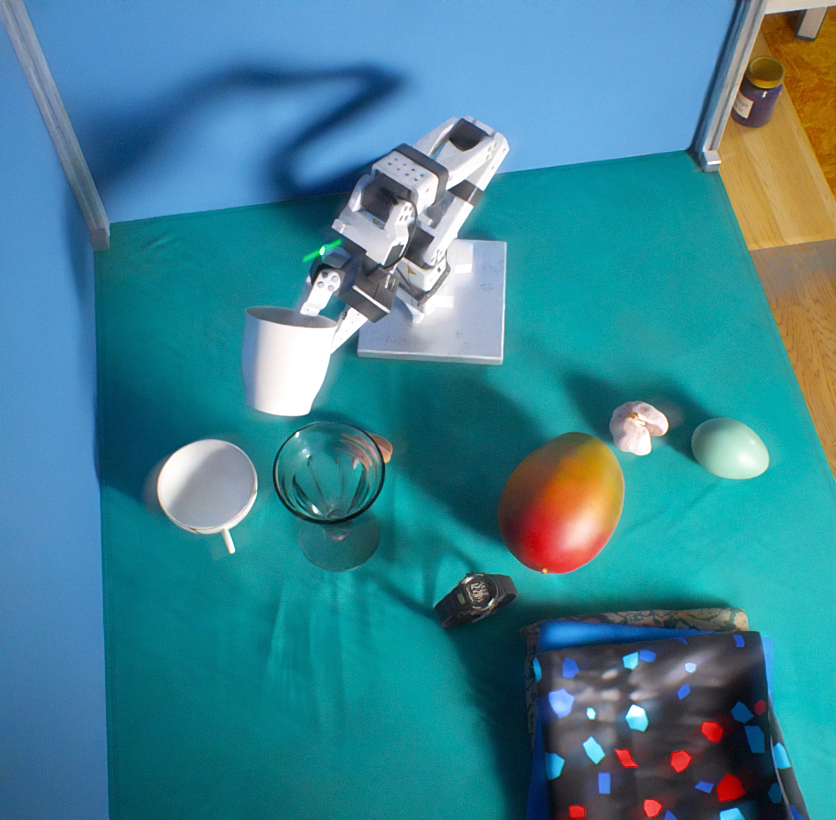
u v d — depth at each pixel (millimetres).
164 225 1309
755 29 1175
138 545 1116
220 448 1121
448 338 1215
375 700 1042
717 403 1192
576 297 1258
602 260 1283
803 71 2026
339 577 1100
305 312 1032
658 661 1014
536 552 1036
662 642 1024
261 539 1119
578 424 1181
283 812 994
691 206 1320
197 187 1281
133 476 1153
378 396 1198
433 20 1121
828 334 2063
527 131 1288
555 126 1288
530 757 1016
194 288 1266
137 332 1237
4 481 827
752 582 1096
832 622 1076
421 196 997
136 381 1207
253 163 1261
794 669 1054
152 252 1290
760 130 1960
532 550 1037
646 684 1013
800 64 2034
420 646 1066
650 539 1118
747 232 1853
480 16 1126
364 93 1194
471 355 1205
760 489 1144
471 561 1107
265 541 1118
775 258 2146
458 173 1040
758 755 975
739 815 965
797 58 2041
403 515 1131
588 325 1240
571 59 1199
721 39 1208
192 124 1193
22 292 953
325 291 1014
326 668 1056
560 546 1031
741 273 1273
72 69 1102
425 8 1106
